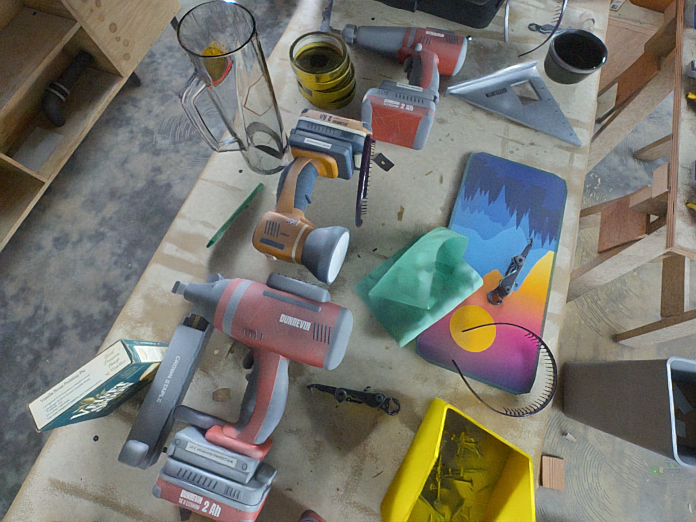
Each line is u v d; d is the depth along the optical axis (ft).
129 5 4.881
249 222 1.499
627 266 3.102
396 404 1.258
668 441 2.662
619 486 3.856
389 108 1.420
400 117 1.445
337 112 1.697
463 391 1.284
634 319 4.476
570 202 1.547
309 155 1.385
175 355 1.184
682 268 3.750
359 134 1.349
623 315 4.492
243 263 1.438
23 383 4.149
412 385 1.289
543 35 1.885
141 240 4.769
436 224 1.506
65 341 4.316
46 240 4.756
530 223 1.497
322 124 1.380
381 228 1.496
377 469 1.198
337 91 1.557
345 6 1.942
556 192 1.549
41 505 1.151
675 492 3.838
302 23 1.895
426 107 1.418
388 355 1.324
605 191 5.094
